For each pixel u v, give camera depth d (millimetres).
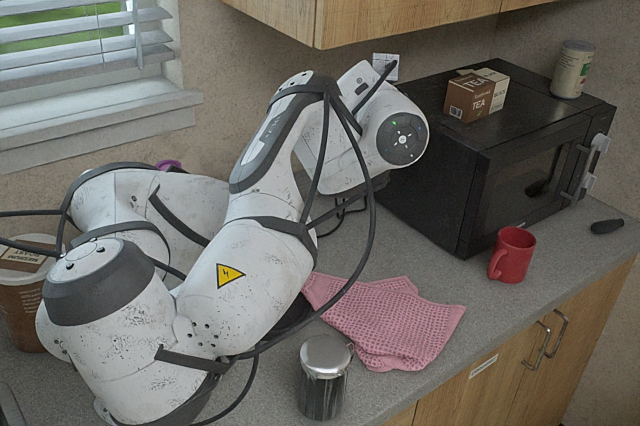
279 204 666
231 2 1121
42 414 989
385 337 1134
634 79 1479
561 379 1740
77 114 1096
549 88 1532
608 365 1795
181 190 858
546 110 1419
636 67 1467
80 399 1018
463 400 1320
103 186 848
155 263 718
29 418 982
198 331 585
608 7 1475
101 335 546
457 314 1218
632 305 1672
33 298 1015
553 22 1600
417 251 1407
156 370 575
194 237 859
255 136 759
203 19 1164
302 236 644
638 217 1580
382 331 1151
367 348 1117
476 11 1148
